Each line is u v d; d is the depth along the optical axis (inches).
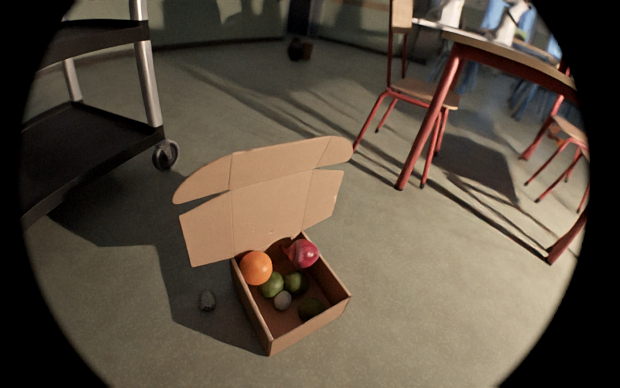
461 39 27.37
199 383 17.91
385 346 22.30
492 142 69.29
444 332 23.82
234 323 22.37
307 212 25.67
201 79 76.87
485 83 159.26
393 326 23.99
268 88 77.59
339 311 23.15
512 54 24.92
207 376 18.45
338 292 23.29
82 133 31.93
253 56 112.28
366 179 44.43
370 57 156.73
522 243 36.01
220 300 23.94
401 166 49.87
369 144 55.78
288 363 20.25
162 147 35.59
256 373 19.26
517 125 89.87
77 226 27.62
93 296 21.61
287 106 67.47
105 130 33.30
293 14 190.52
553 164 64.97
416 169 49.76
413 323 24.42
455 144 63.23
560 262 33.17
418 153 38.44
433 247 33.37
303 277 24.87
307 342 21.91
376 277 28.52
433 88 45.47
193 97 64.18
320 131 57.73
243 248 23.43
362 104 77.52
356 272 28.75
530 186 51.51
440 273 29.95
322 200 25.73
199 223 18.54
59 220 27.68
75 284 22.03
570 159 72.39
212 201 18.09
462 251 33.35
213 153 44.44
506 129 82.49
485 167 55.32
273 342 18.40
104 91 61.44
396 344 22.54
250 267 22.13
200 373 18.53
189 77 77.25
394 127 66.00
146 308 21.95
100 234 27.44
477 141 67.72
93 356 17.27
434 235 35.28
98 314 20.40
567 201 48.93
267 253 26.13
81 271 23.31
